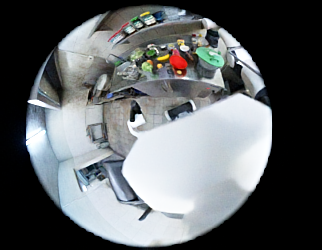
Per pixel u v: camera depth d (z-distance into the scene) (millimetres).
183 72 401
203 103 977
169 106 1325
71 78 478
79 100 1415
